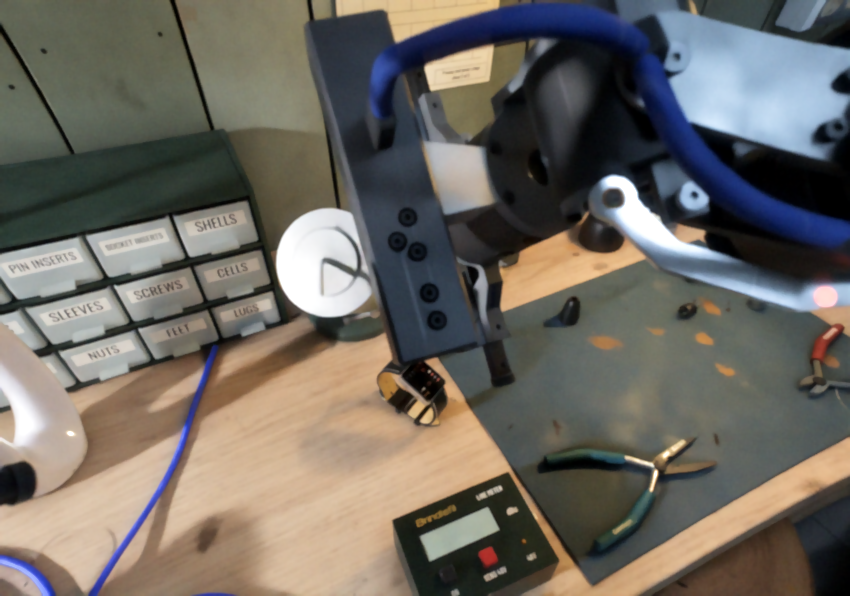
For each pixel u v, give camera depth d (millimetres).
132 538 454
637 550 452
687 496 487
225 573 442
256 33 578
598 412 552
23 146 552
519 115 214
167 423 546
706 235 211
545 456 504
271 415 552
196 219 512
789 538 704
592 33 119
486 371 590
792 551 693
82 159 556
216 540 461
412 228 179
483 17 116
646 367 596
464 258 248
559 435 531
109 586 437
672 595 653
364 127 180
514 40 118
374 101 150
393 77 139
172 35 545
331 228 266
